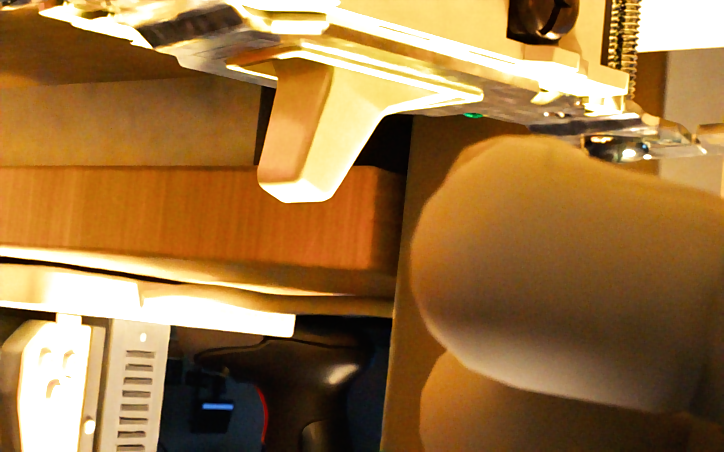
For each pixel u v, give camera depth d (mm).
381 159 314
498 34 124
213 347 615
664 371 52
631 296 52
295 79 130
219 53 128
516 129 264
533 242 53
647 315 52
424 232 57
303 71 129
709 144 151
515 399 65
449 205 56
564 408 64
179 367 3958
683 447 63
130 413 476
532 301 53
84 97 388
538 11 123
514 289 53
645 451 63
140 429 481
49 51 279
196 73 286
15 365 438
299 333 600
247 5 116
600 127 150
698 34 209
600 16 132
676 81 250
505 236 53
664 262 51
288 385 605
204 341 617
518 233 53
